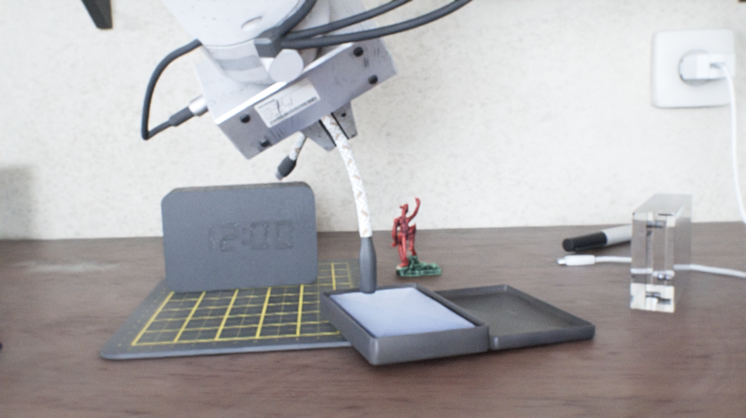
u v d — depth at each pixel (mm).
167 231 571
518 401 362
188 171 878
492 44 839
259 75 397
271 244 583
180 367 426
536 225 865
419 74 848
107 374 419
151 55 861
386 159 864
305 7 372
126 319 514
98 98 872
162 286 605
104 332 498
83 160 883
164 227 571
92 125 876
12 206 896
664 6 823
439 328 425
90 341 480
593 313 501
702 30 803
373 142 862
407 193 868
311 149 867
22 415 367
